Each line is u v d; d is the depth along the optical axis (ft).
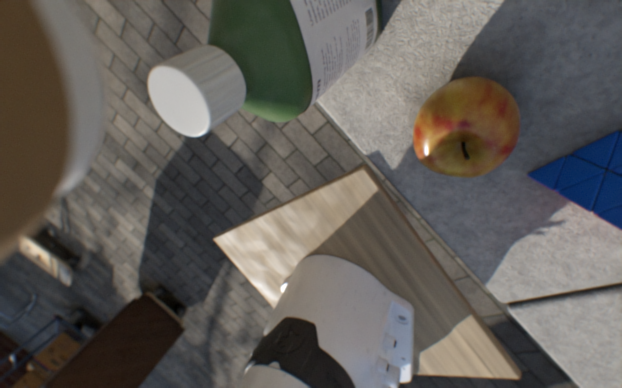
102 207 8.301
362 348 1.316
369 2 0.866
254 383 1.209
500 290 1.279
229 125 5.217
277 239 1.620
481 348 1.425
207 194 6.368
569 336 1.262
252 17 0.565
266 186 5.588
